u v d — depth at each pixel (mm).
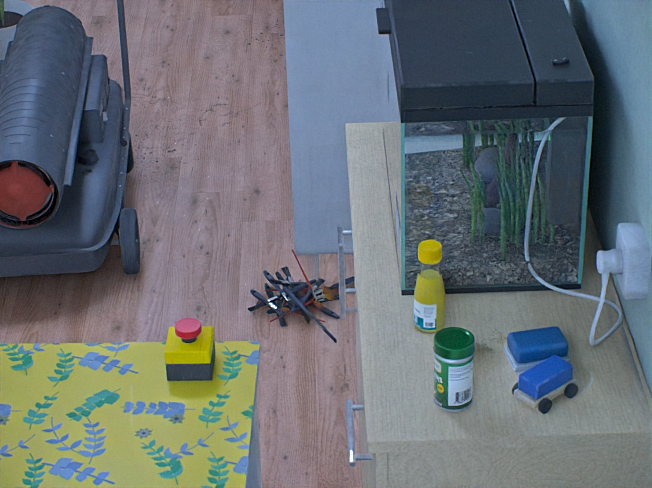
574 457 2302
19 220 3752
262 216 4340
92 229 3881
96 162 4077
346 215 4100
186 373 2325
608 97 2602
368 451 2271
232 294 4003
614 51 2536
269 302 3880
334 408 3582
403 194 2487
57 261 3898
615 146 2556
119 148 4308
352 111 3942
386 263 2676
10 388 2330
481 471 2311
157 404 2286
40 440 2221
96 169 4047
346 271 4083
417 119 2418
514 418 2299
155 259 4160
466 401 2314
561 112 2418
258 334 3846
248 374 2344
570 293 2570
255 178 4528
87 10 5638
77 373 2358
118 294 4018
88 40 4442
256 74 5135
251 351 2395
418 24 2584
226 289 4024
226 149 4687
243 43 5351
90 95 4191
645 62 2300
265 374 3702
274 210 4366
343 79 3895
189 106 4944
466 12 2622
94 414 2270
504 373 2395
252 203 4403
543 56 2463
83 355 2398
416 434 2273
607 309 2538
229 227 4293
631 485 2333
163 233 4275
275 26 5466
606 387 2358
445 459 2298
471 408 2323
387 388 2371
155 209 4389
